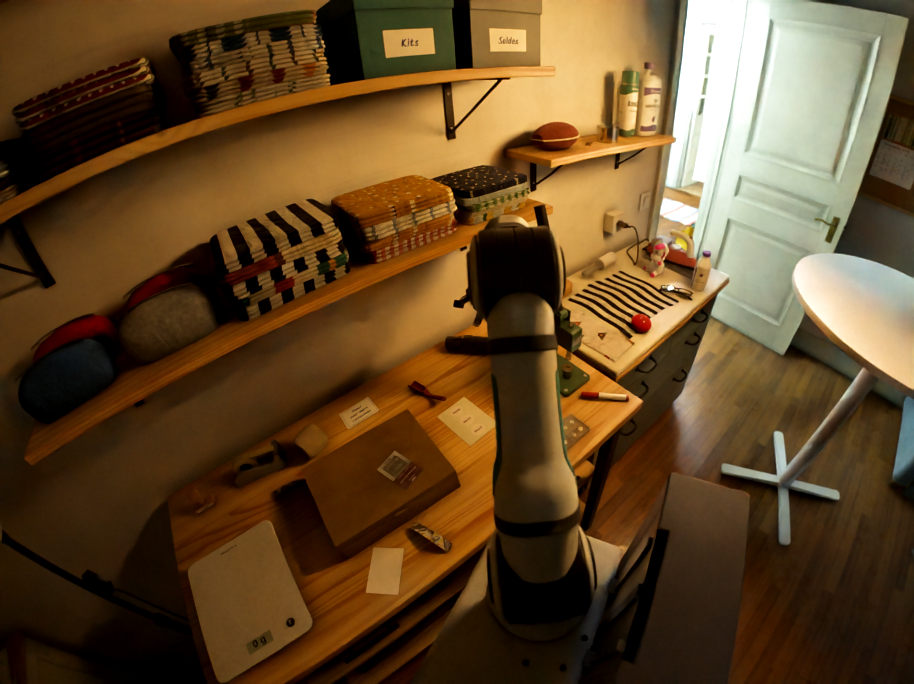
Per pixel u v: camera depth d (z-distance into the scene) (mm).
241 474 784
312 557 689
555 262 365
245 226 620
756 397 2174
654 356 1388
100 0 285
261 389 877
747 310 2539
